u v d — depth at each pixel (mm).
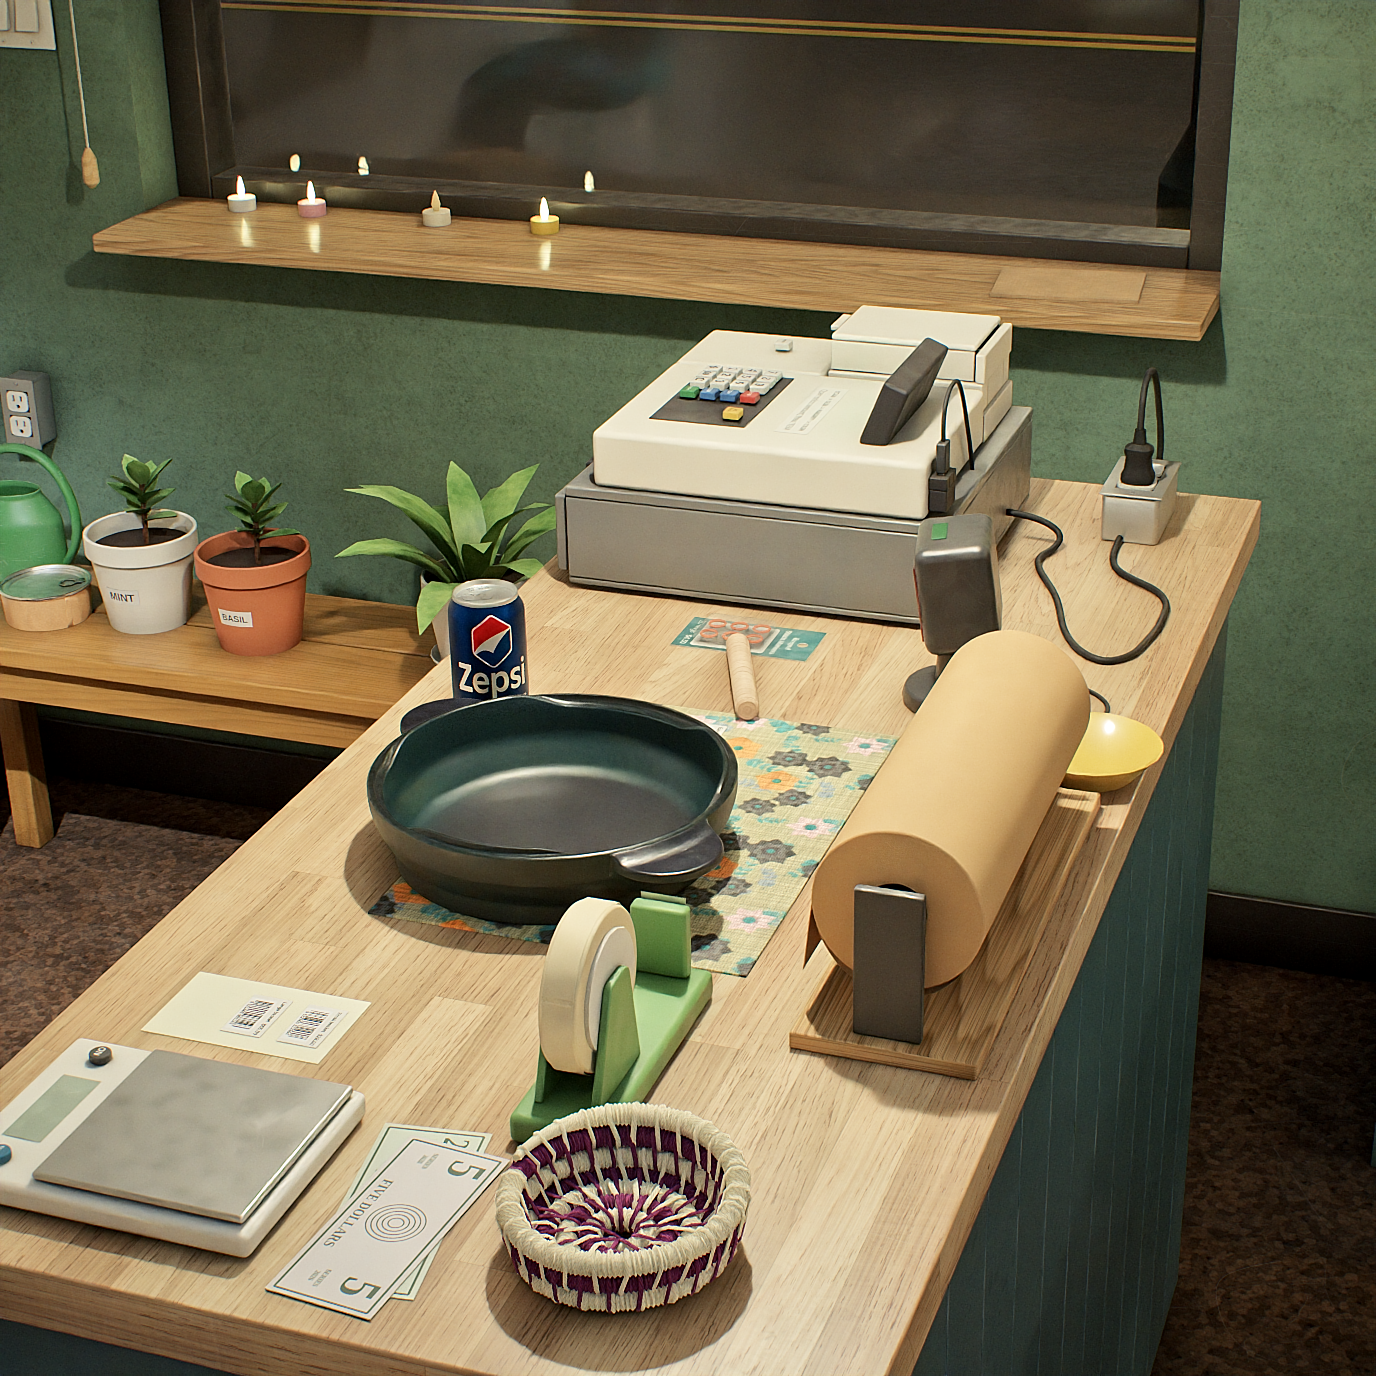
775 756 1939
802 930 1702
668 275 3180
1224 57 3046
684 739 1863
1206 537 2344
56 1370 1439
